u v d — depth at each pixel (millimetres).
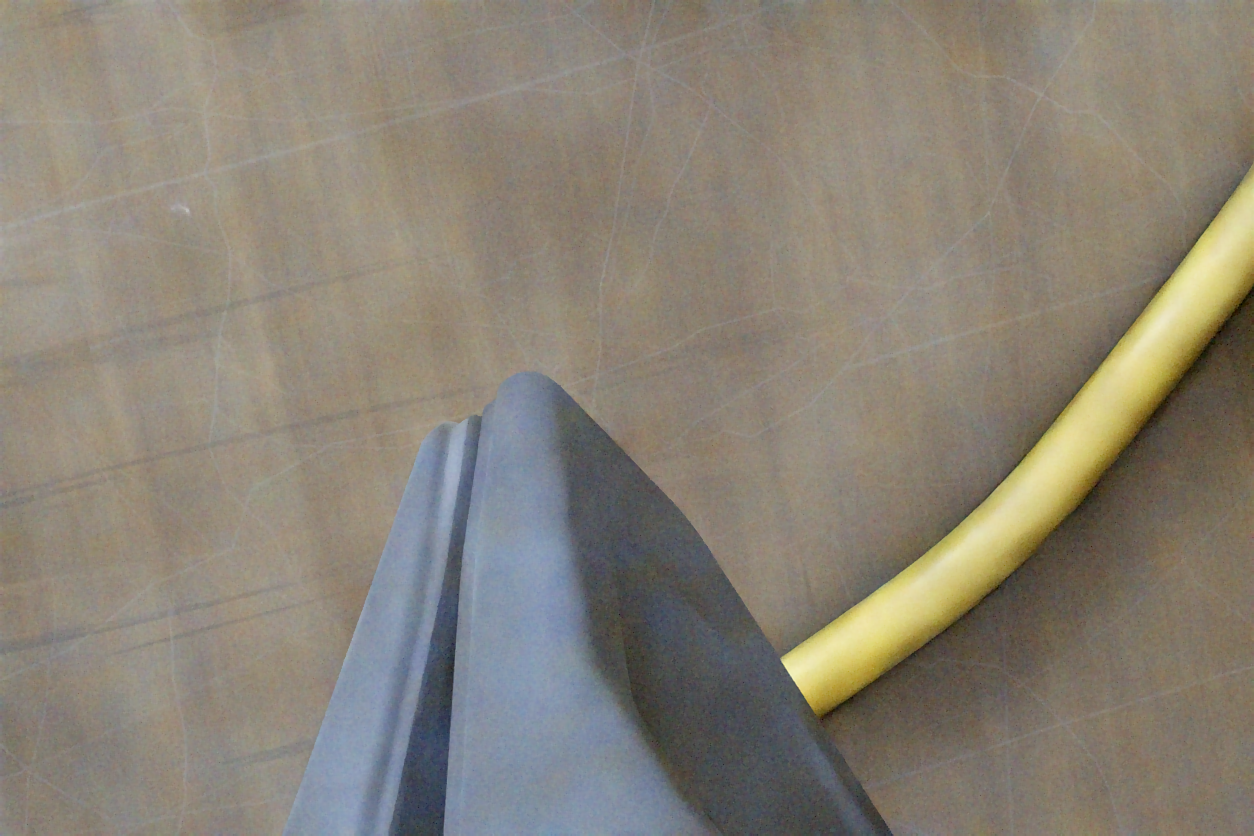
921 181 346
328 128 334
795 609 349
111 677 337
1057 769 357
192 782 340
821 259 345
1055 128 348
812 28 342
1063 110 347
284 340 336
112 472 334
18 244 330
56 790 337
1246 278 346
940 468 350
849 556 349
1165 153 350
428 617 147
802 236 344
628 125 339
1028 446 351
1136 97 349
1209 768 360
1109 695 357
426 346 338
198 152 332
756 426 346
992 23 345
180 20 330
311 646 340
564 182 339
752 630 158
